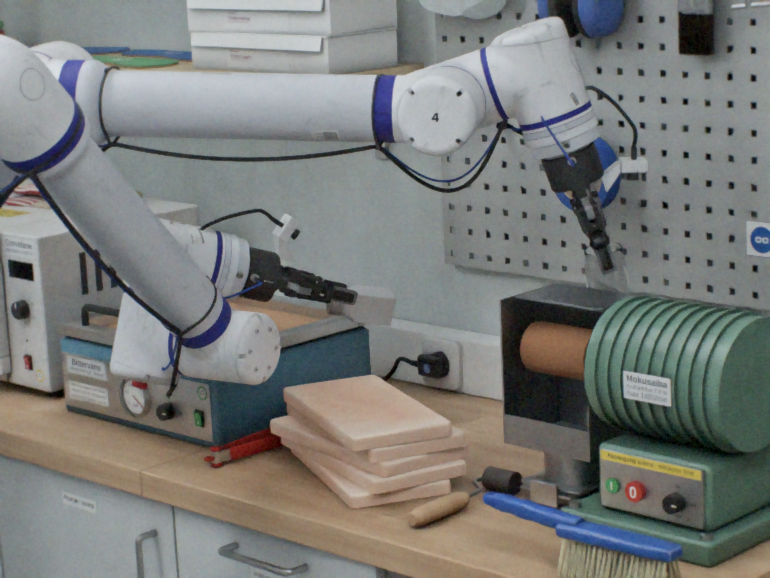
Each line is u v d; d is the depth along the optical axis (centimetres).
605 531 225.5
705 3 263.8
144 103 248.5
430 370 308.8
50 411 311.1
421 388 314.0
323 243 334.2
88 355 303.8
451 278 314.4
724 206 271.9
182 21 349.5
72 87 248.8
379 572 250.0
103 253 248.0
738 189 269.7
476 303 311.5
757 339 231.5
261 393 290.2
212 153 350.4
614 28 275.2
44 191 233.6
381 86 244.6
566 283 297.5
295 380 295.0
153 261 249.6
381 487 255.9
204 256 275.1
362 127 245.1
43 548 303.0
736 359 228.7
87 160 236.5
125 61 329.5
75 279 317.7
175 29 351.3
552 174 257.6
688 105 273.0
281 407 293.5
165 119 248.7
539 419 261.3
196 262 274.7
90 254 242.1
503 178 299.8
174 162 358.5
